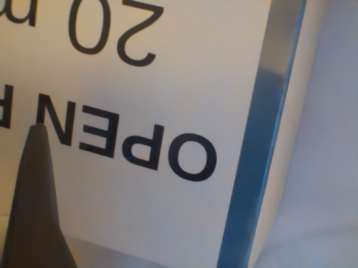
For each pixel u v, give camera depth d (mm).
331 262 222
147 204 187
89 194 191
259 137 173
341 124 208
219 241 185
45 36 181
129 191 187
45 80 184
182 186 183
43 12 179
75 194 192
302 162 215
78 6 176
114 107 181
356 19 198
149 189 186
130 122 181
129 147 183
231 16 166
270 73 168
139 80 177
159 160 182
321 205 218
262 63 167
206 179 180
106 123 183
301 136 213
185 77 174
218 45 169
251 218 180
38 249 129
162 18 171
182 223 186
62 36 179
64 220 196
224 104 173
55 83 184
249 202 179
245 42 167
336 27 200
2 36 184
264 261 229
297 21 162
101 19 175
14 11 181
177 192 184
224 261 186
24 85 187
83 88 182
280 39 165
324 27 201
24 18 181
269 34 165
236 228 182
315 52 204
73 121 186
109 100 181
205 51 170
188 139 178
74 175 190
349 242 219
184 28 170
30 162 149
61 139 188
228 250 185
